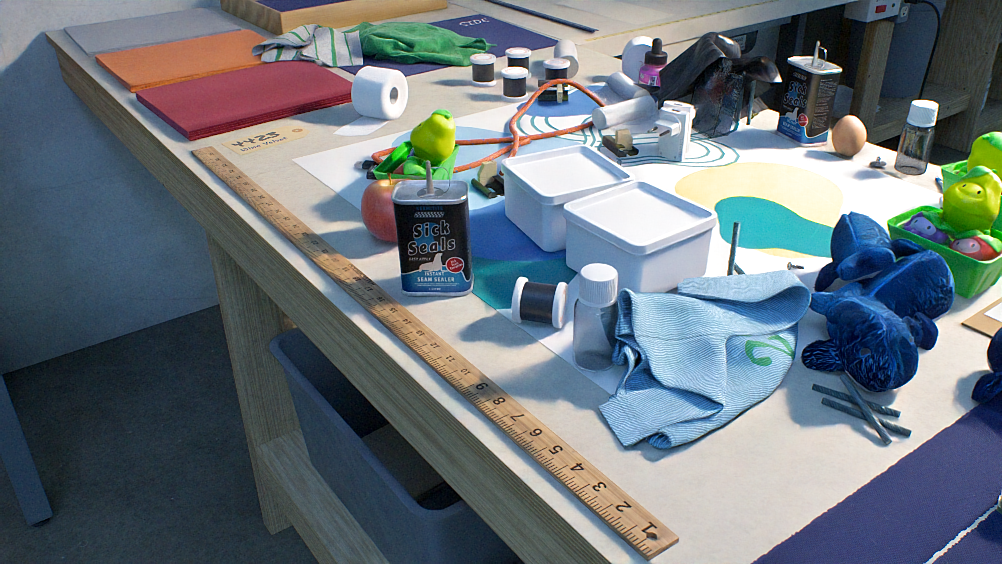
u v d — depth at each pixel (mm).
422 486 1411
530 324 847
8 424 1539
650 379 762
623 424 711
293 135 1293
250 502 1710
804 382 765
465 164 1190
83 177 2011
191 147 1258
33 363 2116
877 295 815
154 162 1405
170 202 2157
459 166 1164
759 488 653
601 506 632
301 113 1375
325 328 964
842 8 3445
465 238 866
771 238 996
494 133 1290
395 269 945
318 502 1409
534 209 959
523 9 1928
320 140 1276
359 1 1836
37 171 1947
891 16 2521
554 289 824
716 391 718
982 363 786
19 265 2005
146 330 2241
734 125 1309
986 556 593
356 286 905
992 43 3020
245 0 1858
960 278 873
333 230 1026
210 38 1717
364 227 1032
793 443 696
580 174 991
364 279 917
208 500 1716
